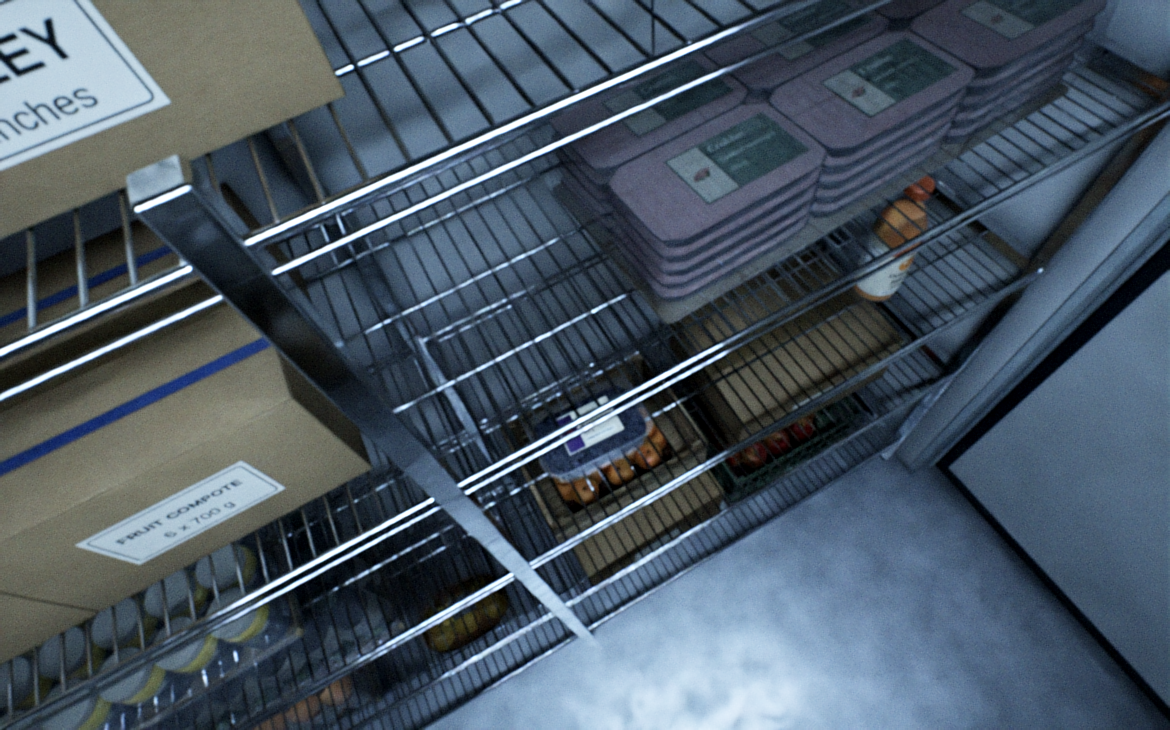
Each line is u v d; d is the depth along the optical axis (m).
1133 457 1.221
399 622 1.212
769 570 1.747
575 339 1.436
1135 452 1.212
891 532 1.762
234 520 0.569
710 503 1.541
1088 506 1.384
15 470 0.477
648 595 1.626
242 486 0.537
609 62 0.907
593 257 1.202
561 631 1.725
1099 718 1.484
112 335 0.538
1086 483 1.359
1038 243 1.102
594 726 1.596
